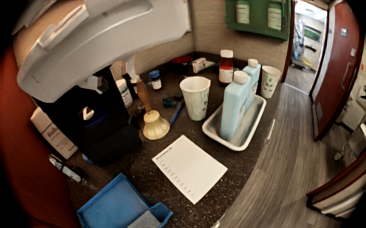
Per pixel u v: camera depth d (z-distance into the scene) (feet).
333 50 2.039
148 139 1.074
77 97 0.494
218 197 0.642
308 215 1.353
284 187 2.521
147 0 0.193
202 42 2.288
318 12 2.991
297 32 7.532
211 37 2.074
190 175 0.785
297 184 2.390
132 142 0.914
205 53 2.343
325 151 2.688
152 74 1.516
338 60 1.731
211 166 0.818
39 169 0.363
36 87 0.173
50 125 0.662
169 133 1.105
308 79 7.519
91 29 0.189
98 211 0.507
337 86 1.976
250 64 0.880
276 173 2.982
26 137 0.332
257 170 3.265
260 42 1.495
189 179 0.763
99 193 0.592
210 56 2.306
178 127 1.149
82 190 0.648
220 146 0.941
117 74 1.551
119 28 0.227
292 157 3.195
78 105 0.519
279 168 3.075
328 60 2.869
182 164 0.858
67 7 0.500
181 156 0.911
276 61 1.477
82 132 0.623
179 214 0.581
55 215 0.231
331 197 0.818
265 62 1.636
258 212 2.231
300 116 4.545
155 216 0.555
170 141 1.036
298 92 6.095
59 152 0.783
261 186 2.824
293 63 9.484
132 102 1.563
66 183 0.661
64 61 0.202
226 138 0.912
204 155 0.895
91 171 0.812
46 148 0.620
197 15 1.923
